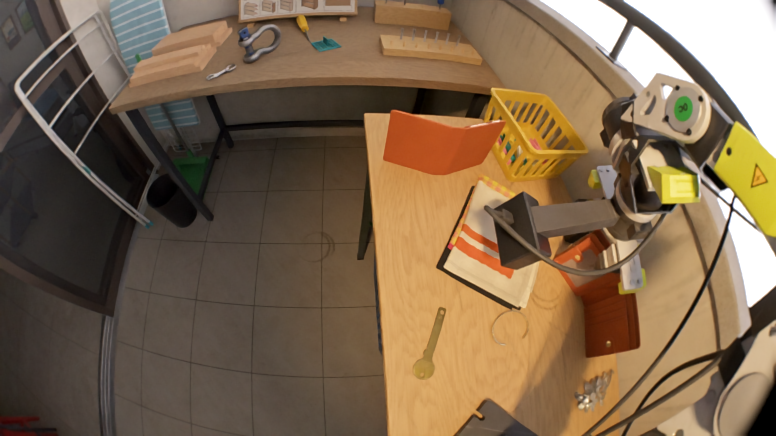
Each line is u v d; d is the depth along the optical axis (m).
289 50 0.660
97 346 0.755
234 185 1.354
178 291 1.010
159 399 0.704
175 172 0.892
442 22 0.790
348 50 0.663
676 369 0.055
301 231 1.228
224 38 0.717
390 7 0.748
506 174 0.431
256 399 0.795
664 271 0.195
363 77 0.589
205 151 1.485
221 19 0.862
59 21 0.417
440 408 0.239
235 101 1.292
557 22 0.378
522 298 0.313
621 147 0.164
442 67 0.641
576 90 0.387
